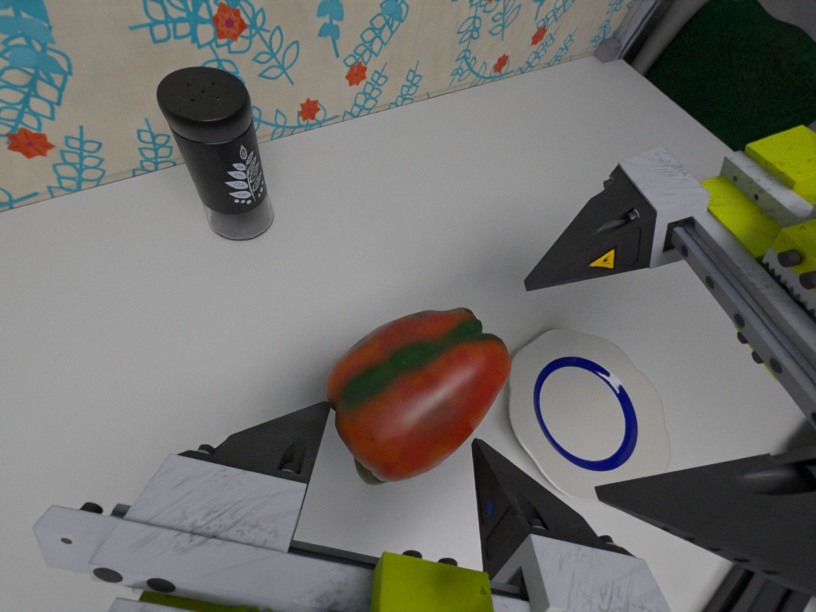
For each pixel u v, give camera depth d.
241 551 0.090
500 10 0.456
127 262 0.326
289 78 0.375
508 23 0.481
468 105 0.521
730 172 0.159
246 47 0.329
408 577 0.086
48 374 0.276
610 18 0.595
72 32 0.258
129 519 0.090
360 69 0.413
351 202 0.403
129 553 0.084
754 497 0.102
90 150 0.327
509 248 0.415
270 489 0.107
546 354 0.346
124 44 0.280
